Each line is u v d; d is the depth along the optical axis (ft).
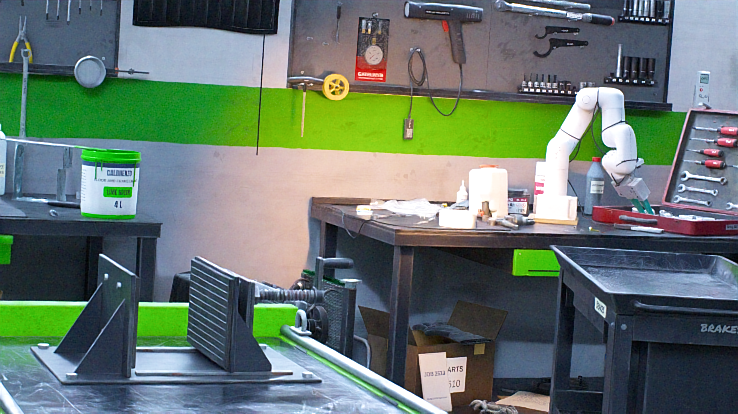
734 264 13.670
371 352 17.824
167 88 19.233
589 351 21.552
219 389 8.891
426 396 18.462
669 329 11.519
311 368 9.663
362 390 9.119
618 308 11.470
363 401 8.827
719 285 13.396
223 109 19.495
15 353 9.516
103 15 18.812
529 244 17.926
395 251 17.600
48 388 8.623
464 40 20.402
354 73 19.944
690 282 13.469
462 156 20.633
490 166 19.165
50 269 18.973
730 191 20.170
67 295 19.073
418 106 20.357
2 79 18.561
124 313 9.013
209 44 19.354
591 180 20.578
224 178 19.586
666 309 11.200
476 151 20.692
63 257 19.011
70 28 18.697
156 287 19.433
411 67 19.980
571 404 14.223
